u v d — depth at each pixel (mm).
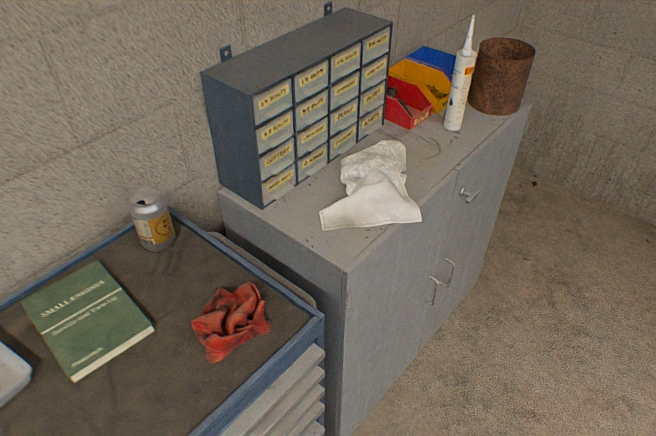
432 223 1310
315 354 864
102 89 898
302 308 883
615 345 1950
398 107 1406
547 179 2705
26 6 747
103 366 801
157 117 1015
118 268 953
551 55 2359
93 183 968
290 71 1045
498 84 1418
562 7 2223
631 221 2470
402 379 1841
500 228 2430
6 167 828
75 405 753
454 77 1324
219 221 1308
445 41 1846
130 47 904
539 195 2613
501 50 1502
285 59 1086
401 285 1339
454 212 1417
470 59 1277
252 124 1016
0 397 730
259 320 827
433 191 1225
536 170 2721
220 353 814
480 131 1417
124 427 728
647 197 2407
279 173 1237
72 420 736
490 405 1769
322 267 1083
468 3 1853
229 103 1031
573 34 2250
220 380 784
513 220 2472
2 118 790
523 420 1729
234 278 936
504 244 2351
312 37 1171
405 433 1695
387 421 1725
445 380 1839
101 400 759
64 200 936
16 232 891
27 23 758
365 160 1226
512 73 1391
